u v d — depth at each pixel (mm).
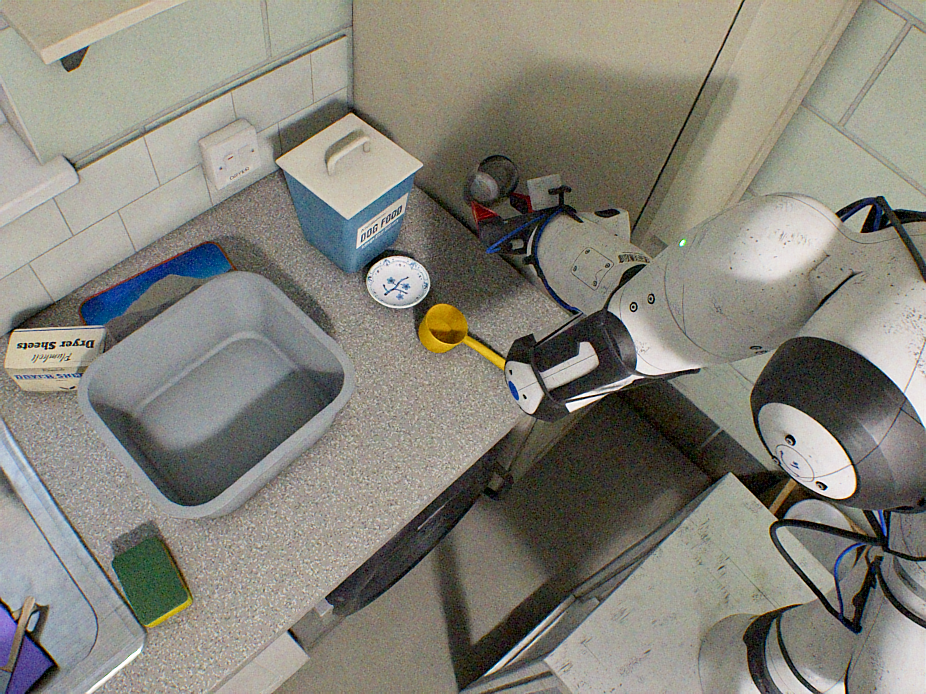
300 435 828
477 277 1121
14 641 888
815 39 905
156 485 785
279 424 949
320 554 868
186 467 902
